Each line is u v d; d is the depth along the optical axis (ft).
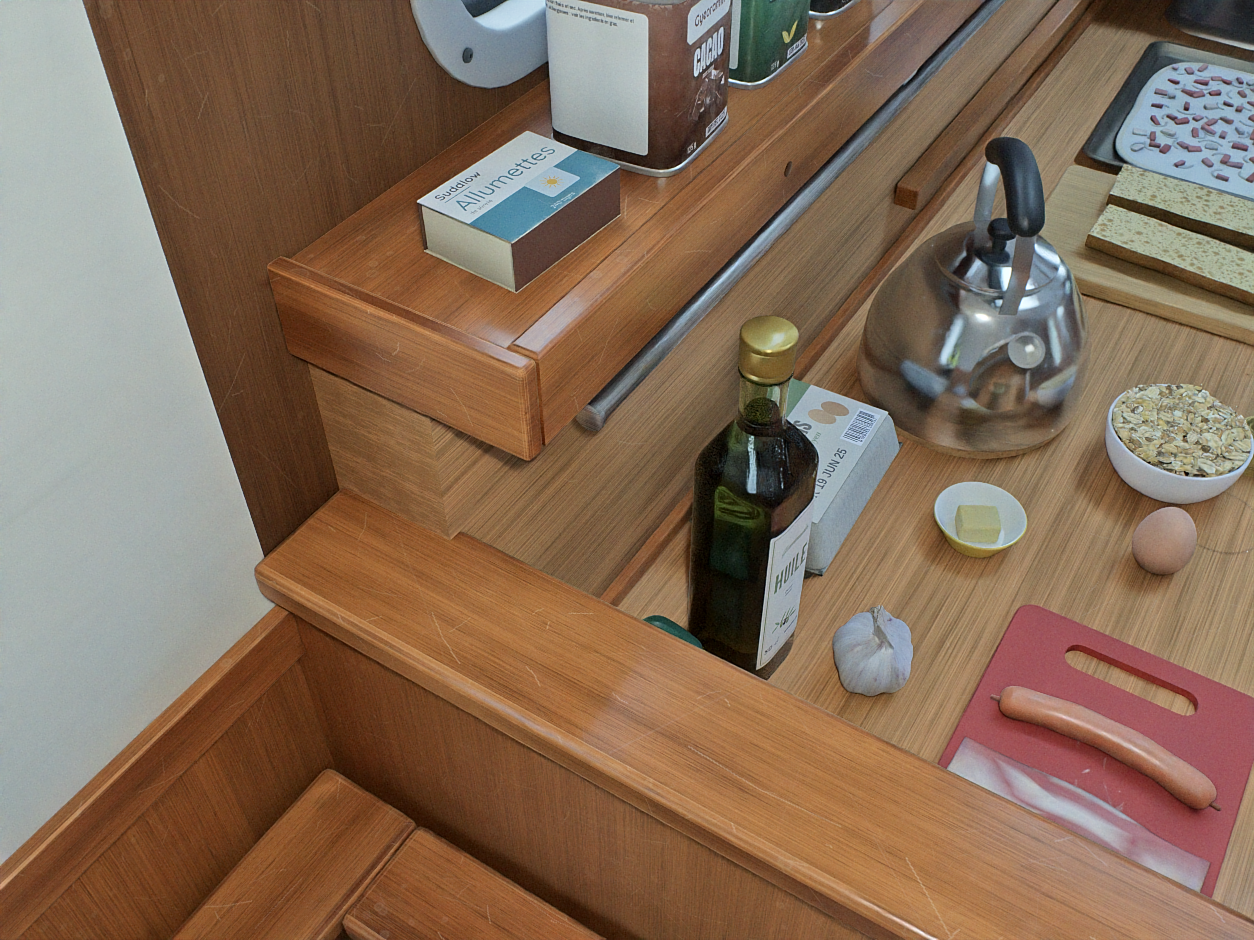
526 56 2.200
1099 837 2.382
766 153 2.094
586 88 1.995
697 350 2.780
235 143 1.702
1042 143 4.368
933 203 3.996
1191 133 4.360
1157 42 4.837
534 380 1.690
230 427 1.918
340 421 2.081
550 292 1.816
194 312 1.758
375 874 2.319
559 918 2.240
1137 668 2.691
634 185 2.027
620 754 1.819
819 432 2.940
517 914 2.246
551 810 2.112
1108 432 3.065
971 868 1.683
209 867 2.334
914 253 3.188
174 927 2.308
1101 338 3.564
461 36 2.020
